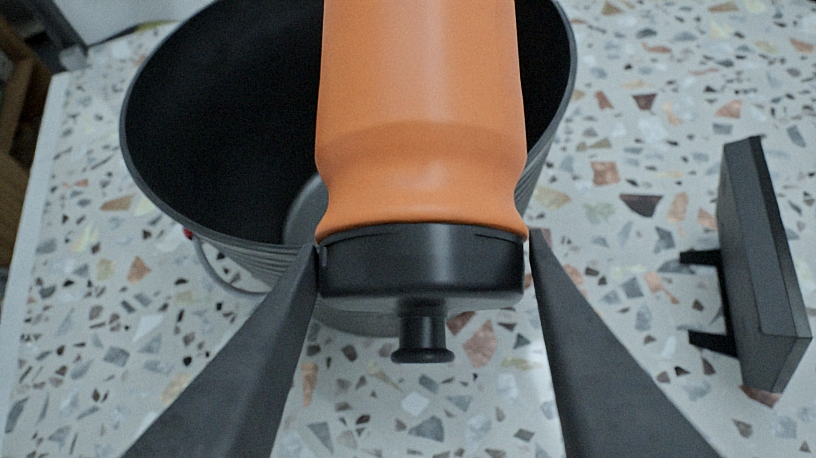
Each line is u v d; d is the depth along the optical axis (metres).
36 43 2.467
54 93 0.788
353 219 0.140
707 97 0.600
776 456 0.372
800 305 0.314
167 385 0.468
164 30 0.852
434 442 0.410
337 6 0.167
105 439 0.445
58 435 0.452
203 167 0.433
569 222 0.520
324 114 0.160
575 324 0.121
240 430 0.110
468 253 0.136
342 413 0.433
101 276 0.555
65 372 0.489
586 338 0.117
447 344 0.458
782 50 0.632
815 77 0.598
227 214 0.445
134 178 0.313
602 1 0.742
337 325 0.438
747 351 0.363
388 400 0.435
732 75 0.617
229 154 0.475
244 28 0.468
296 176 0.572
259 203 0.515
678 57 0.648
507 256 0.146
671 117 0.588
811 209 0.492
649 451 0.092
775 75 0.608
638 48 0.669
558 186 0.549
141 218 0.599
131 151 0.334
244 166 0.496
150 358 0.487
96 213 0.614
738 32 0.663
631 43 0.677
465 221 0.138
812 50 0.626
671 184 0.532
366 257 0.137
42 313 0.535
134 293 0.535
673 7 0.713
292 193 0.571
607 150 0.570
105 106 0.743
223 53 0.459
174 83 0.417
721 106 0.589
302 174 0.579
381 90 0.146
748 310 0.351
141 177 0.314
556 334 0.120
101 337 0.508
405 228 0.136
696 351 0.426
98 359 0.494
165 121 0.400
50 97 0.782
